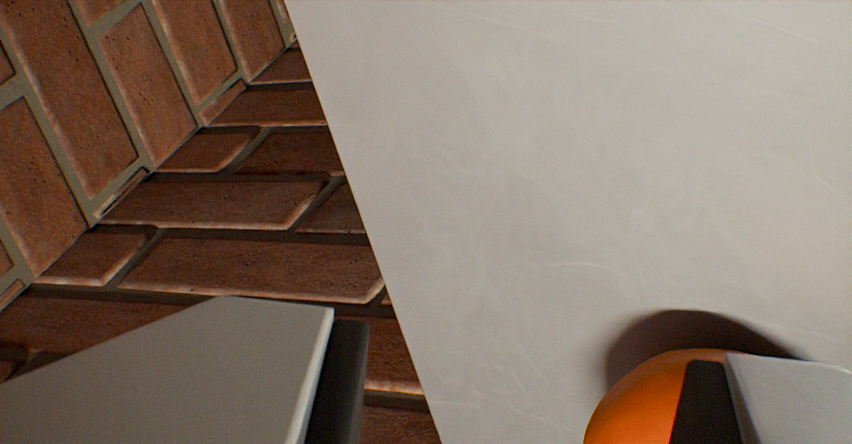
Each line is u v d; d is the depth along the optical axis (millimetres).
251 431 55
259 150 1025
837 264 298
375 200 352
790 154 287
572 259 333
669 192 307
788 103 280
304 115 1057
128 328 845
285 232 900
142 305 865
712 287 318
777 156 289
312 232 887
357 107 335
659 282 325
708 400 64
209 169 1018
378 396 710
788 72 275
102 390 57
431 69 317
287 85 1127
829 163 284
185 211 964
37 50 929
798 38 270
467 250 348
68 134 957
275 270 853
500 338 362
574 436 373
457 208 341
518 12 296
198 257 898
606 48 292
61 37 948
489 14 300
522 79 307
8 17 905
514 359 365
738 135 290
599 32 290
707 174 300
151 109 1035
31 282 932
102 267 924
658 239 317
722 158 295
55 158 949
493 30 302
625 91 296
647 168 306
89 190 977
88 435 53
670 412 298
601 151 309
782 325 316
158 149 1043
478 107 318
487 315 359
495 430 387
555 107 307
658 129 298
